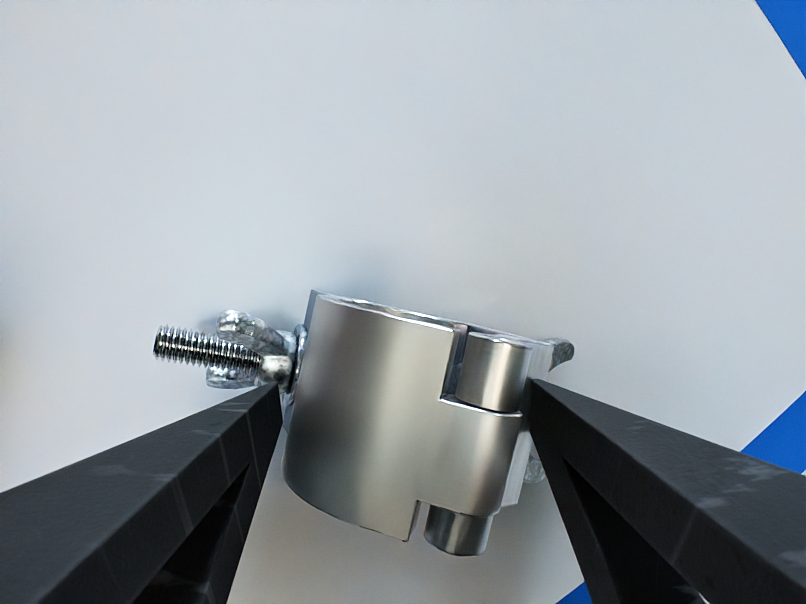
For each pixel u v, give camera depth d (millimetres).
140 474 60
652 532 60
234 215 124
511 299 131
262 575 126
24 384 120
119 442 122
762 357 138
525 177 131
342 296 119
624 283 133
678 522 55
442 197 129
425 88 128
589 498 81
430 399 79
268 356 107
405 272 128
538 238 131
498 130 130
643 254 134
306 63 125
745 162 136
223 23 123
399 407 80
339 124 126
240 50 124
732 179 136
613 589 70
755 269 137
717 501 52
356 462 81
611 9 132
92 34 120
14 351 120
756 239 137
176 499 61
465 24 128
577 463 82
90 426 122
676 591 69
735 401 137
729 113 136
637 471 64
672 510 56
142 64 121
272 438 98
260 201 125
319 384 87
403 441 80
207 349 106
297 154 125
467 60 129
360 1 126
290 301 126
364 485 81
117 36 121
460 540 77
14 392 120
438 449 78
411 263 128
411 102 128
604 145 132
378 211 127
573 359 132
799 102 138
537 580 133
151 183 122
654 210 134
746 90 136
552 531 133
